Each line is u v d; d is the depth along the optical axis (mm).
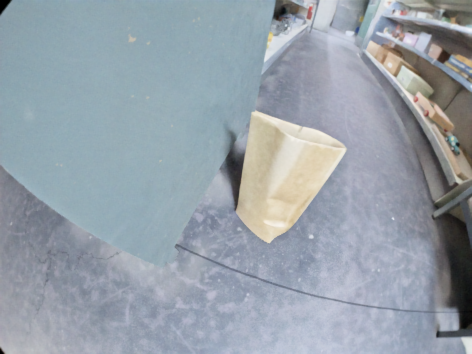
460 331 194
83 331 257
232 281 407
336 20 7291
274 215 401
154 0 84
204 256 436
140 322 314
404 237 514
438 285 394
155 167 189
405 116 1028
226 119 362
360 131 857
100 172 115
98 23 60
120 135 123
